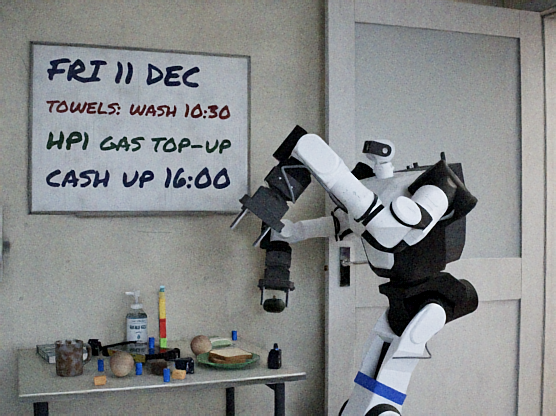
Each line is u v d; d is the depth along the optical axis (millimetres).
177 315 2497
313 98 2681
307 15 2669
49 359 2073
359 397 1975
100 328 2398
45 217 2328
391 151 1929
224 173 2541
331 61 2527
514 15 2745
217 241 2549
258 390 2611
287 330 2651
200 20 2516
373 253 2004
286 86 2640
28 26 2298
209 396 2542
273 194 1601
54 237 2339
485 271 2715
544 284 2851
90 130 2366
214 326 2547
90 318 2385
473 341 2720
